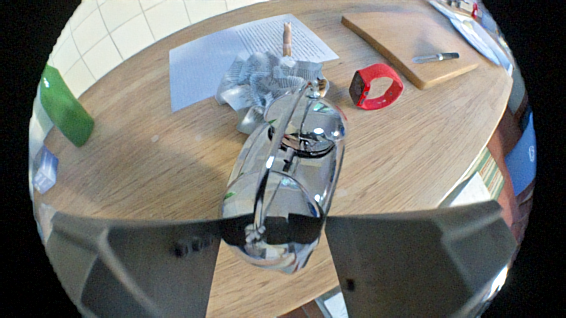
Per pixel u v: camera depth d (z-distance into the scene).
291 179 0.102
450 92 0.317
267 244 0.093
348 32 0.397
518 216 0.889
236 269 0.207
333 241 0.100
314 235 0.098
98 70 0.378
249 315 0.182
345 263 0.080
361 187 0.243
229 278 0.202
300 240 0.094
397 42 0.350
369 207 0.232
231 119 0.296
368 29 0.370
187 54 0.383
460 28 0.484
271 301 0.190
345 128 0.123
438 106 0.299
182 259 0.061
